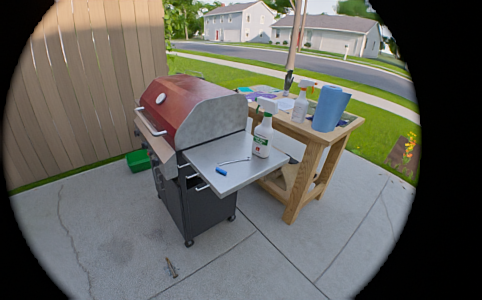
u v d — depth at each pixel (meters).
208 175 0.722
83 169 2.036
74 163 2.001
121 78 1.916
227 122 0.961
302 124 1.164
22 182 1.713
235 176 0.718
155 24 1.854
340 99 0.952
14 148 1.544
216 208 1.281
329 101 0.973
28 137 1.602
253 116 1.523
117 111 2.039
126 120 2.149
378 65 13.933
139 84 2.048
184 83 1.081
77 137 1.900
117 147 2.219
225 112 0.921
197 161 0.800
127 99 2.050
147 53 1.942
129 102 2.078
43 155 1.763
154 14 1.801
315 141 1.086
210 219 1.302
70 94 1.689
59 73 1.555
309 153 1.144
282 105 1.462
